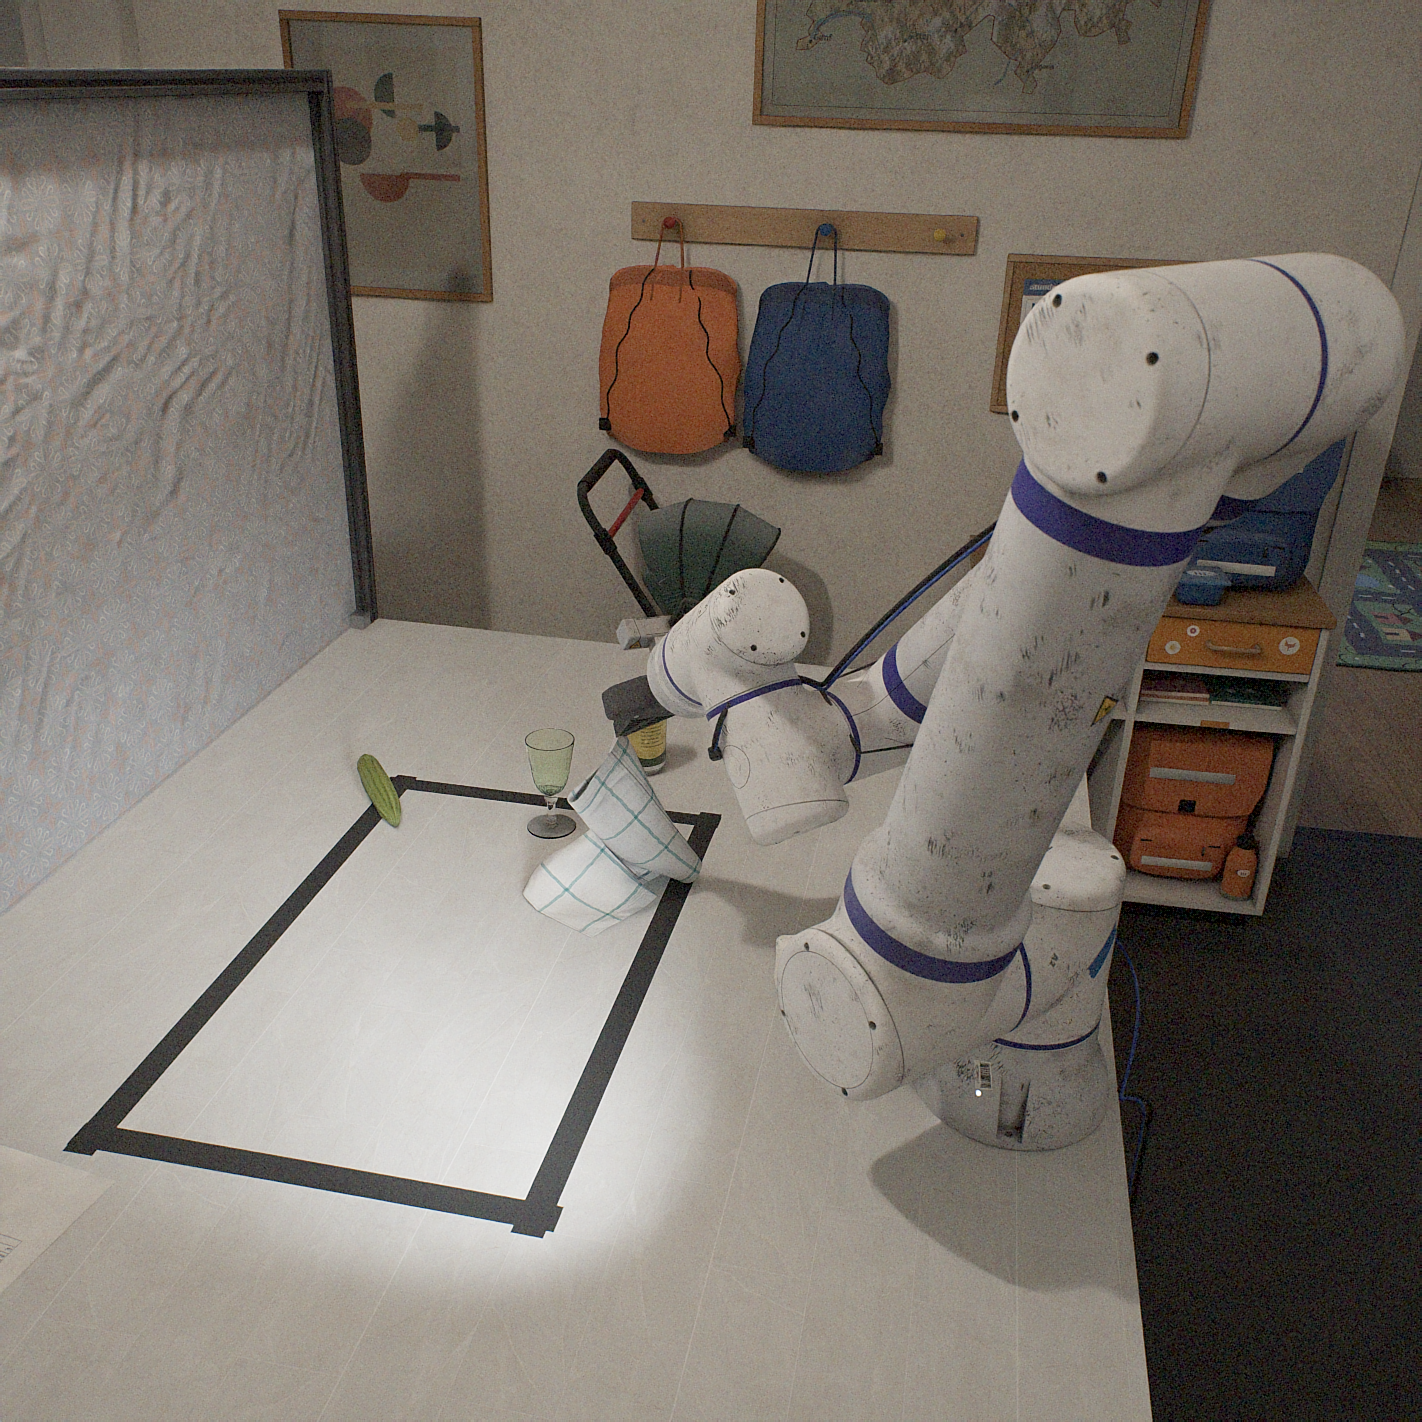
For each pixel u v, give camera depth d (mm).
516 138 3132
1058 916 1252
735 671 1298
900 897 1123
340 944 1622
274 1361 1112
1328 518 3214
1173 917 3304
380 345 3383
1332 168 2913
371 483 3540
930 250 3077
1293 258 906
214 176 1923
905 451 3296
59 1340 1126
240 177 1988
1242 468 968
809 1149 1339
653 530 3035
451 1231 1235
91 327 1697
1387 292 914
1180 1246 2392
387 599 3673
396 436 3476
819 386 3161
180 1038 1463
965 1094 1352
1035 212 3032
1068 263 3046
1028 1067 1326
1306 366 857
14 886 1671
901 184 3049
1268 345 834
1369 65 2827
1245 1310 2276
